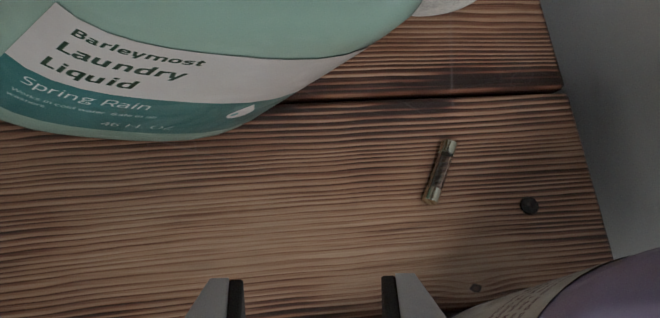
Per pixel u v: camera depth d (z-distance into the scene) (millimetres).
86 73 542
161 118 588
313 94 662
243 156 637
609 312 521
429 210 666
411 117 678
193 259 613
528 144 699
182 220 617
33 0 516
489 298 663
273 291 623
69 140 608
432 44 696
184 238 615
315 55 537
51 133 606
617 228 747
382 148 666
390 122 672
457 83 694
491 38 711
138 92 557
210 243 618
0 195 589
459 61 699
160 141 621
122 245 603
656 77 719
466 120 689
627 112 737
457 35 703
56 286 586
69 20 510
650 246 729
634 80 731
